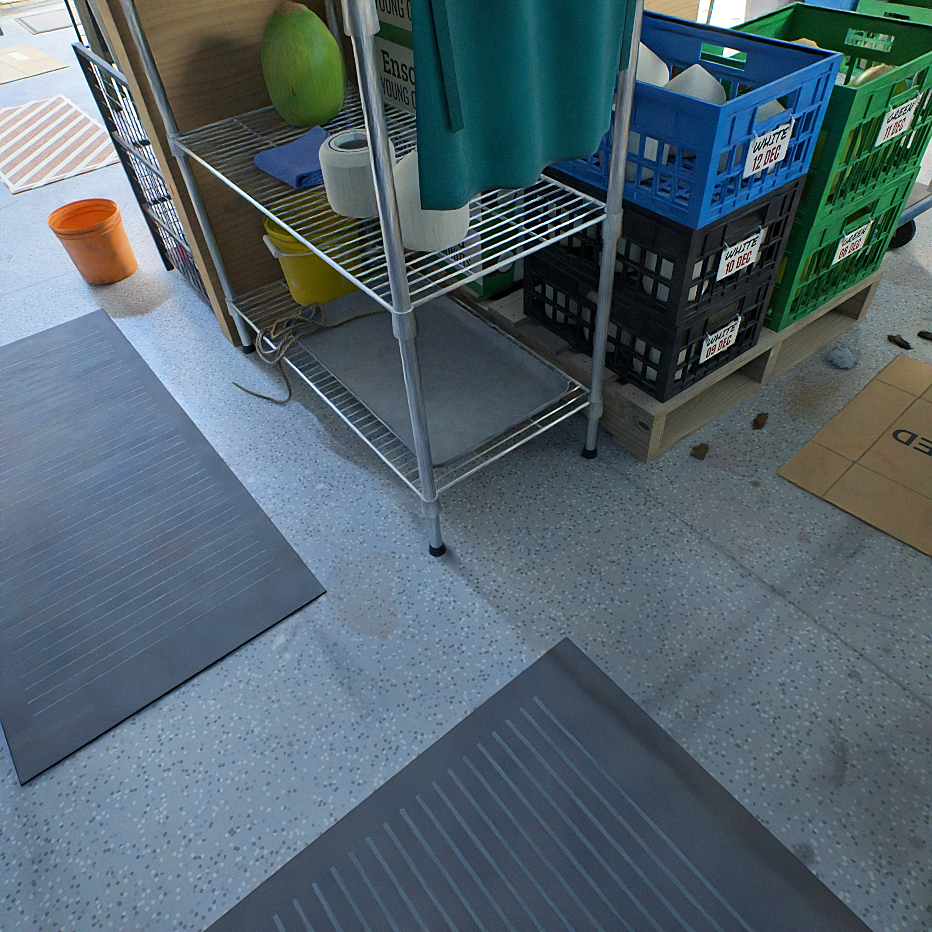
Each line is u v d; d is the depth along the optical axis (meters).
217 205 1.671
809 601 1.264
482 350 1.569
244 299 1.847
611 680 1.175
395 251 0.916
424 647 1.245
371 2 0.724
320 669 1.227
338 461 1.583
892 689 1.144
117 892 1.009
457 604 1.302
